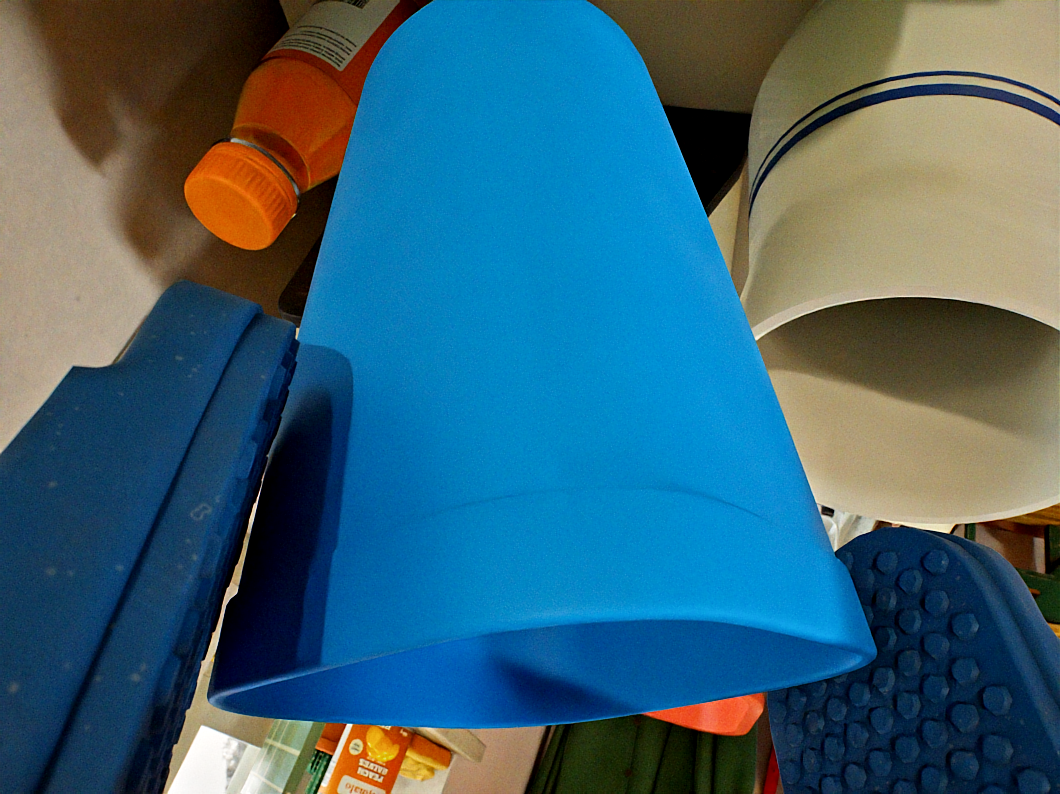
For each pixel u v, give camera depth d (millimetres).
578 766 1715
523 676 115
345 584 60
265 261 464
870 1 222
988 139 183
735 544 57
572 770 1709
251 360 55
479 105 86
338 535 65
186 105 375
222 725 928
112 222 347
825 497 244
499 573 51
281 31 430
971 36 199
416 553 56
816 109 218
